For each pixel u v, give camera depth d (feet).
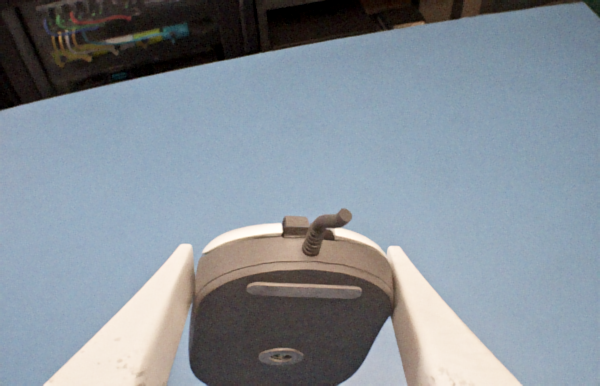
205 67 2.285
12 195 1.891
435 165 1.906
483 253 1.677
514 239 1.704
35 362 1.496
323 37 5.728
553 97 2.106
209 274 0.457
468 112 2.065
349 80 2.199
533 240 1.698
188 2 4.126
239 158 1.958
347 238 0.458
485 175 1.870
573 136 1.972
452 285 1.614
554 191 1.816
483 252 1.680
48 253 1.732
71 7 3.840
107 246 1.743
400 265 0.511
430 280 1.628
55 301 1.621
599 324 1.505
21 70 3.820
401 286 0.478
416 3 6.783
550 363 1.444
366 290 0.458
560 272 1.621
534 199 1.798
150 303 0.440
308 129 2.035
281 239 0.440
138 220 1.804
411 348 0.424
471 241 1.707
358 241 0.464
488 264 1.652
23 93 3.981
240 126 2.058
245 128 2.051
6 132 2.098
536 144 1.952
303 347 0.565
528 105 2.081
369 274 0.447
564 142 1.954
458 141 1.973
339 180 1.880
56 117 2.136
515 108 2.072
